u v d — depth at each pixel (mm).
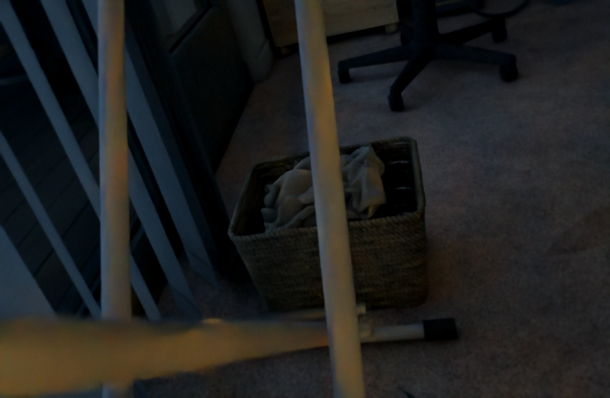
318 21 488
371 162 1057
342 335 428
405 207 1222
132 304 1171
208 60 1838
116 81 532
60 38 874
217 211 1207
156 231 1009
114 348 207
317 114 468
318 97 471
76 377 188
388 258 985
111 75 531
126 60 941
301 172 1121
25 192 745
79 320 200
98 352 197
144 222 1046
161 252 1061
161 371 250
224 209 1271
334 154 462
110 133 518
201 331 287
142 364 227
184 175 1094
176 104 1090
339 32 2424
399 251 974
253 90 2252
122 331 217
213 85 1851
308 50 482
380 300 1052
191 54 1697
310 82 476
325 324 615
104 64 534
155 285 1309
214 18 1958
